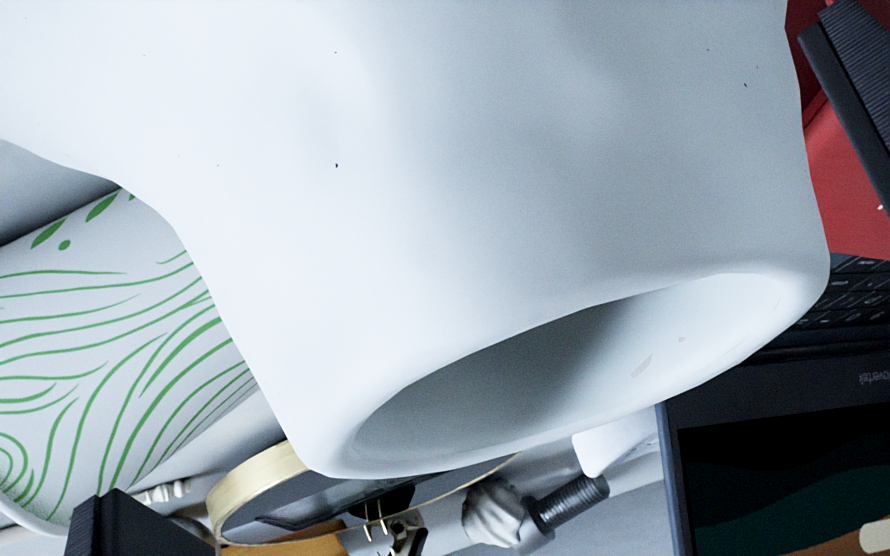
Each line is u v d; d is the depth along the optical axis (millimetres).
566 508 982
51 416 405
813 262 166
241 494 694
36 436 406
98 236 408
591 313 207
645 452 859
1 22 178
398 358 155
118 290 401
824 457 796
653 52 155
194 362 405
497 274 150
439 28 153
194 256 184
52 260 410
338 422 164
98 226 410
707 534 734
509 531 902
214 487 712
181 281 399
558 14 154
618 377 201
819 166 454
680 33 158
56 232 418
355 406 161
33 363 403
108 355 401
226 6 160
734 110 159
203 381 409
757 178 159
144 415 409
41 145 206
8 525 697
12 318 406
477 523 904
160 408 410
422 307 152
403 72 153
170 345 402
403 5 153
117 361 402
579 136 152
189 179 173
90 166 206
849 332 801
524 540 986
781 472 774
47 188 425
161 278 399
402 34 153
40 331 403
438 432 198
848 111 104
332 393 162
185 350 403
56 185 425
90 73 177
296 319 166
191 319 400
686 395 739
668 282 153
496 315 150
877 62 104
